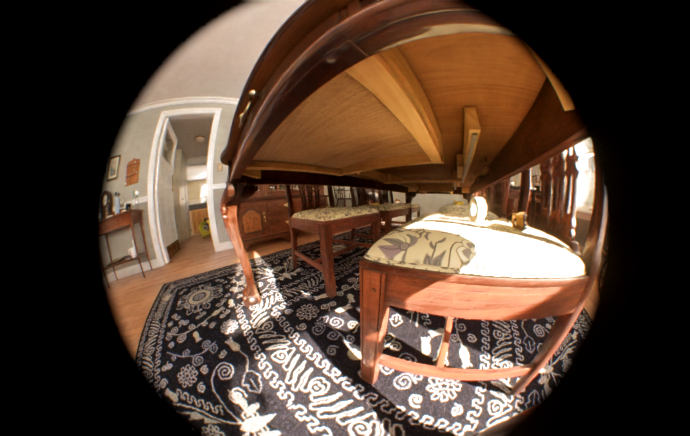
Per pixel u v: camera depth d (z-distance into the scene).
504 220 0.271
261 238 1.563
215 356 0.247
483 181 0.712
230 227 0.505
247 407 0.124
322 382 0.277
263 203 1.540
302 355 0.373
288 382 0.258
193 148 1.745
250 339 0.392
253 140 0.173
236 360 0.275
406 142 0.298
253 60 0.584
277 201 1.686
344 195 3.116
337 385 0.270
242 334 0.404
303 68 0.063
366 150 0.369
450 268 0.145
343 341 0.449
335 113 0.181
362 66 0.072
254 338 0.403
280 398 0.195
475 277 0.129
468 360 0.264
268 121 0.133
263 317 0.534
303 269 1.068
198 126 1.201
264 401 0.168
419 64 0.110
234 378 0.202
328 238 0.669
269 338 0.423
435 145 0.259
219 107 0.998
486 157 0.428
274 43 0.059
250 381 0.218
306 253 1.424
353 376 0.303
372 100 0.148
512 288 0.102
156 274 0.545
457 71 0.097
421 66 0.113
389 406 0.191
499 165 0.372
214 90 0.713
